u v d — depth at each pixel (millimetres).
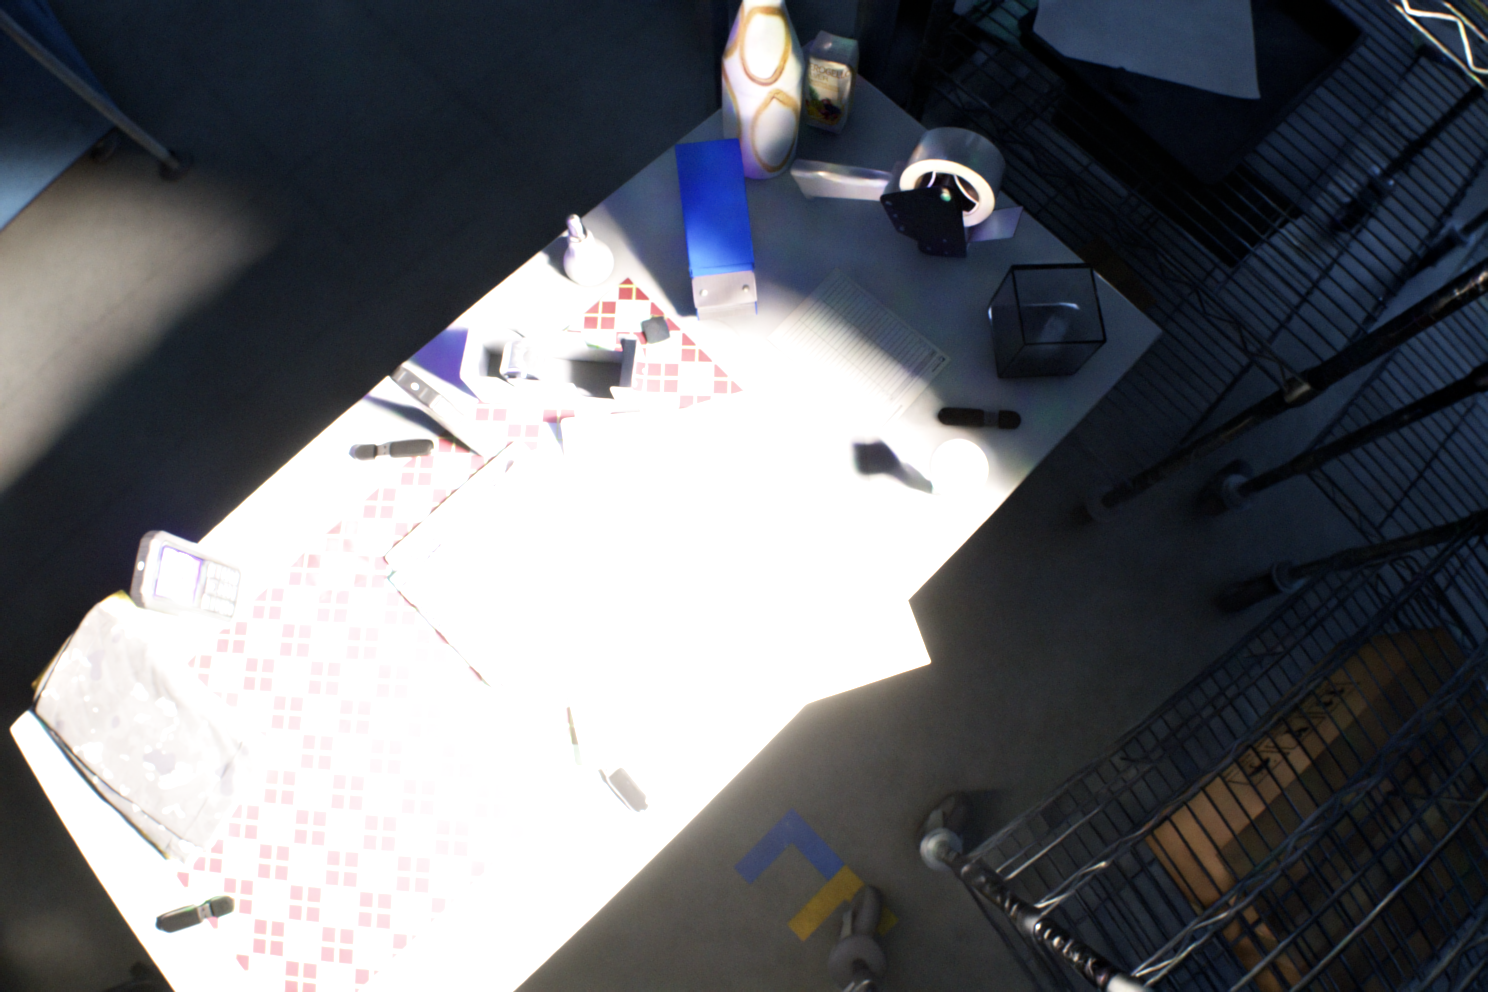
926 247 782
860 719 1394
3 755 1347
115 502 1477
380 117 1703
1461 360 1586
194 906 625
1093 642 1431
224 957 622
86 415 1522
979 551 1471
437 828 653
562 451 737
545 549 704
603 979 1282
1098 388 760
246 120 1704
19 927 1264
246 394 1535
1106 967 615
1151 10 928
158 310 1582
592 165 1671
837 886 1324
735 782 1366
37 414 1522
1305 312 1606
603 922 1306
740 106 717
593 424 728
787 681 687
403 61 1743
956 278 788
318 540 715
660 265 788
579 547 704
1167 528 1485
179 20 1789
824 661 692
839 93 765
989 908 1316
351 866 644
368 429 743
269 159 1676
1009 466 740
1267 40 923
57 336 1568
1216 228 1283
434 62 1742
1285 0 943
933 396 756
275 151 1682
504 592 694
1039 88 1737
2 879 1285
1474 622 1442
